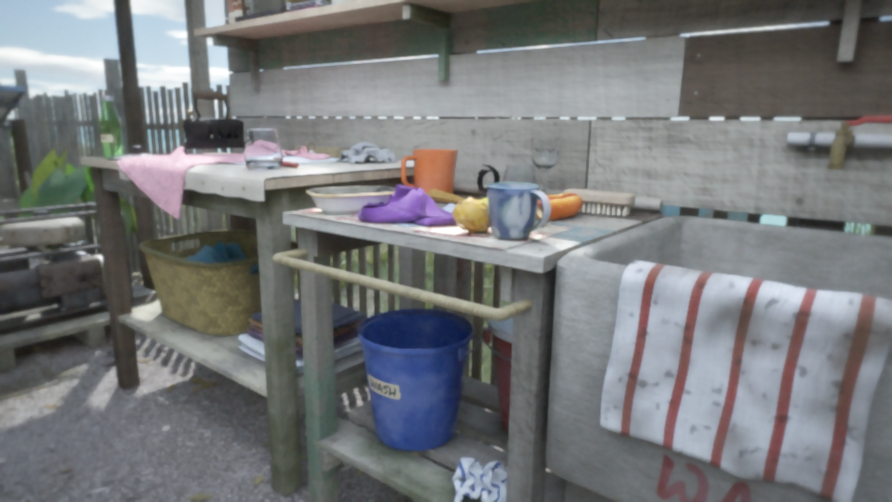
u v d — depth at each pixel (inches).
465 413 58.09
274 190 51.10
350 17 66.13
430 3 57.92
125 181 69.43
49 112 158.59
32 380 82.44
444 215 44.21
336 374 60.99
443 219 42.74
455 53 64.15
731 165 47.62
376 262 84.53
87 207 104.12
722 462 28.21
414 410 49.60
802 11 42.88
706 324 27.87
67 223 93.35
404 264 68.51
